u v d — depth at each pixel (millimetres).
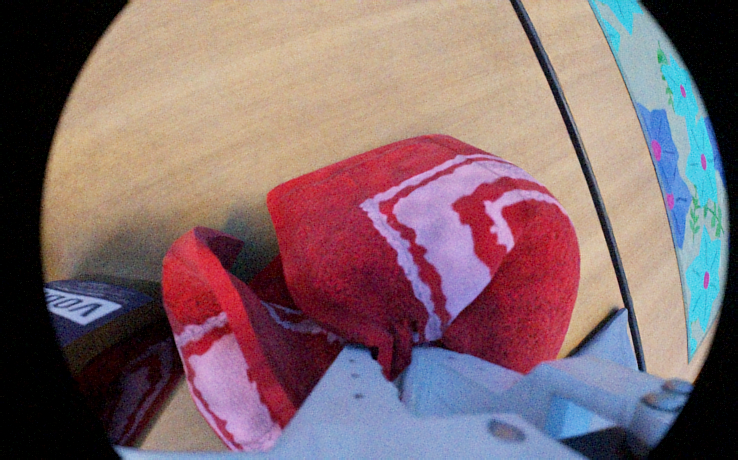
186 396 113
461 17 147
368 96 134
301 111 126
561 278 89
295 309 107
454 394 69
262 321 76
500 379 65
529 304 90
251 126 120
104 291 80
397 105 137
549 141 163
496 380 65
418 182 101
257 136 121
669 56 204
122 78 105
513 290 91
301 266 92
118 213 106
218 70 116
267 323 80
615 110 179
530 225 82
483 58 150
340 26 129
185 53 112
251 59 119
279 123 123
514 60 156
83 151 101
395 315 84
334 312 83
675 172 199
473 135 149
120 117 105
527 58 158
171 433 111
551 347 91
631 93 184
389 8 136
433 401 76
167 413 111
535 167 160
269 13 121
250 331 63
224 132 117
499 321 91
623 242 181
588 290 172
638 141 186
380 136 135
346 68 131
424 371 81
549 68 165
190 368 78
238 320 62
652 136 190
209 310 80
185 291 74
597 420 173
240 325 62
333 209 107
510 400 54
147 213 109
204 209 116
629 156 183
